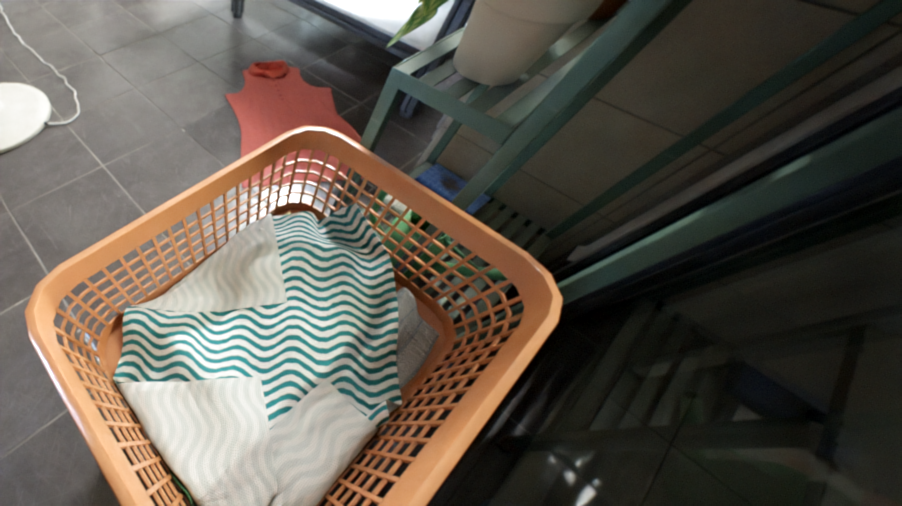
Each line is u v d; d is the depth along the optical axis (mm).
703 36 537
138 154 1137
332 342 466
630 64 611
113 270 901
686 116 593
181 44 1514
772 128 534
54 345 349
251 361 473
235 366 468
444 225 440
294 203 620
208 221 989
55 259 919
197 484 375
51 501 637
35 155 1133
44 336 341
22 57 1452
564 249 858
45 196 1037
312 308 494
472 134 879
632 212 720
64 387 310
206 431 410
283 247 532
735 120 510
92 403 329
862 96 448
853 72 462
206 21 1627
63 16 1649
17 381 751
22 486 649
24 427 703
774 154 510
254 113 1250
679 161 628
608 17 507
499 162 398
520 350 331
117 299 857
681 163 627
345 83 1359
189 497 372
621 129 664
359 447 397
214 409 420
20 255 925
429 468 281
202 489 373
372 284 518
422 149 1155
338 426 411
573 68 308
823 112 491
